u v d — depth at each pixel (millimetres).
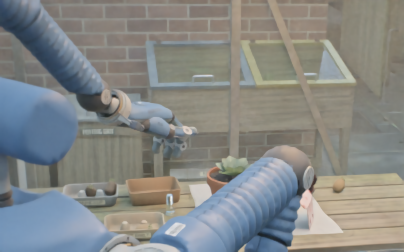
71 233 1057
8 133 1070
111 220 1976
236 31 2166
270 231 1404
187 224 1138
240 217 1223
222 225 1183
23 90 1092
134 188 2195
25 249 1012
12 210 1082
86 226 1078
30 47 1527
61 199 1125
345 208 2143
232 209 1222
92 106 1695
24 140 1069
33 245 1018
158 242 1130
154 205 2126
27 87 1104
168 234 1119
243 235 1230
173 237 1115
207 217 1176
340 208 2142
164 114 1874
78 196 2123
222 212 1205
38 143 1089
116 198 2109
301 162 1406
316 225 2029
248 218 1242
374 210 2135
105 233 1088
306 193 2026
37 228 1041
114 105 1736
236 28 2162
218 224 1175
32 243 1020
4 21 1437
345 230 2006
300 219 2063
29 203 1108
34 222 1052
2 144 1093
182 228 1129
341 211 2122
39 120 1080
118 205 2119
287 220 1415
